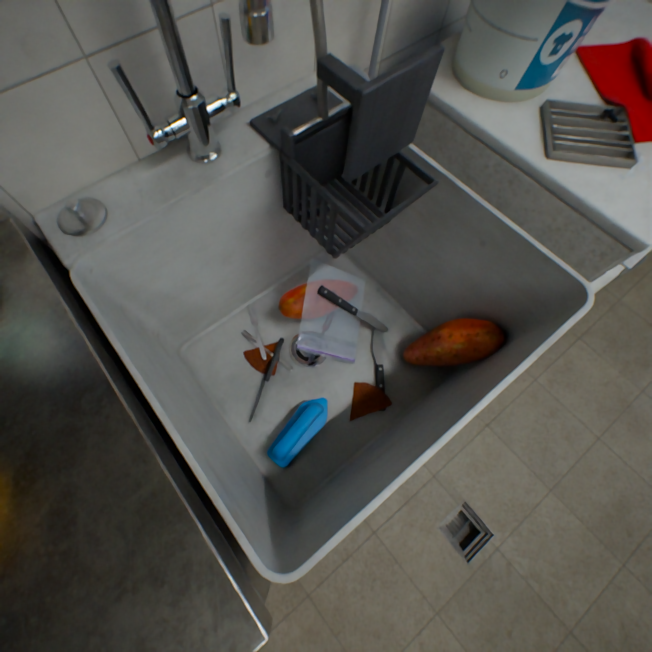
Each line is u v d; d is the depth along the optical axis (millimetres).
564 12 451
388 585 1043
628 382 1274
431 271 606
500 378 380
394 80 333
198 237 522
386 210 578
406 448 410
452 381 611
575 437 1202
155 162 482
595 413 1232
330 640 995
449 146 616
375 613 1018
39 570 285
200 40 426
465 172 622
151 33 389
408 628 1004
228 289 672
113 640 268
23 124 378
